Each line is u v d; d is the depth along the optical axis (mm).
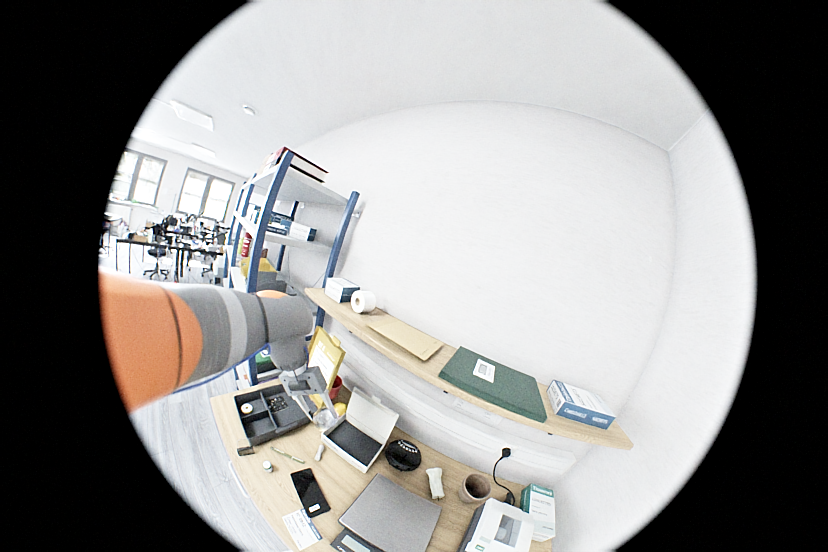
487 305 573
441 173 669
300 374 323
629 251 366
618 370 351
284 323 254
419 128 735
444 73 498
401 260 717
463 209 624
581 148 430
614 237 394
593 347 409
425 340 543
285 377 315
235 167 2412
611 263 399
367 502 239
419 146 725
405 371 682
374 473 368
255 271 452
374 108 839
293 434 377
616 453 212
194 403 425
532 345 501
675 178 217
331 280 640
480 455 517
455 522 230
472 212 610
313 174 670
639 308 339
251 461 196
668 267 279
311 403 518
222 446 364
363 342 780
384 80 590
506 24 185
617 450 217
